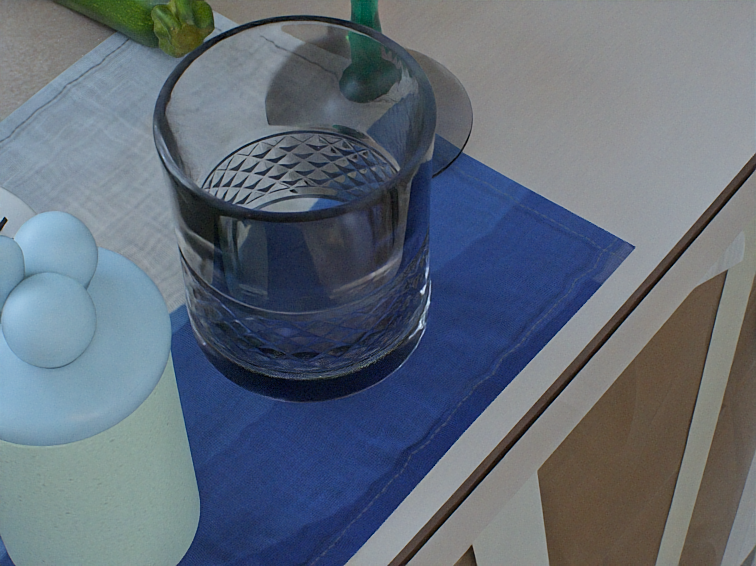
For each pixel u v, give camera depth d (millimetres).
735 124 620
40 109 628
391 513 518
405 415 540
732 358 847
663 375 747
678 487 894
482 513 552
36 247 431
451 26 655
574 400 572
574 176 605
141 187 603
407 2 664
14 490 453
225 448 533
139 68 641
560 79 636
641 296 580
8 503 462
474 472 533
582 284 573
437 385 547
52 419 427
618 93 631
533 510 669
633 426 748
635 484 806
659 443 804
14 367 432
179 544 500
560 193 600
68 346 419
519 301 569
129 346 439
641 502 837
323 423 538
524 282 574
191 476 498
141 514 472
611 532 817
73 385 430
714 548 1089
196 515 510
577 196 599
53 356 419
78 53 650
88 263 437
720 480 987
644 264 579
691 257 602
